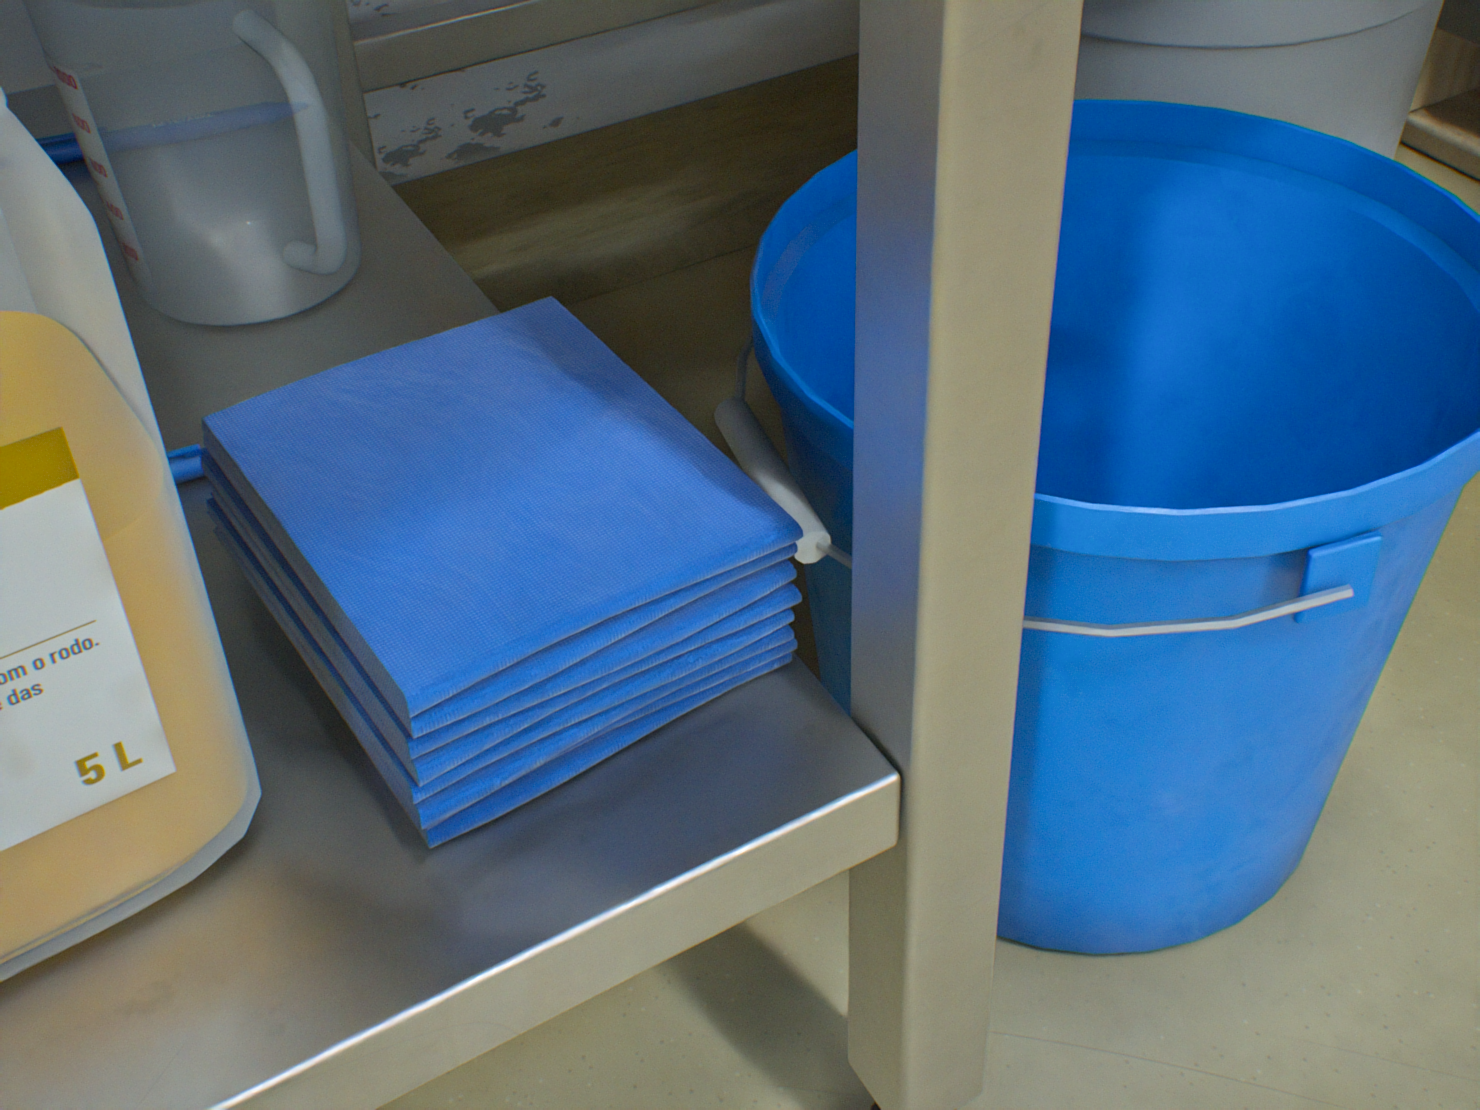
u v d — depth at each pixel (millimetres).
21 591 428
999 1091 717
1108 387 862
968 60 394
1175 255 817
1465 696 880
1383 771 843
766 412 1078
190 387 706
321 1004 481
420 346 612
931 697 516
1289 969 759
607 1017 748
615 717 532
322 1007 480
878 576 509
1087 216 817
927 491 467
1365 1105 711
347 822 529
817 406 624
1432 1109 710
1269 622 620
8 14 945
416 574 518
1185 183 799
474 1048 499
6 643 433
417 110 1088
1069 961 763
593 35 1122
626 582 513
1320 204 768
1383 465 767
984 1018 634
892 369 460
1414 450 741
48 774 460
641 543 526
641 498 543
